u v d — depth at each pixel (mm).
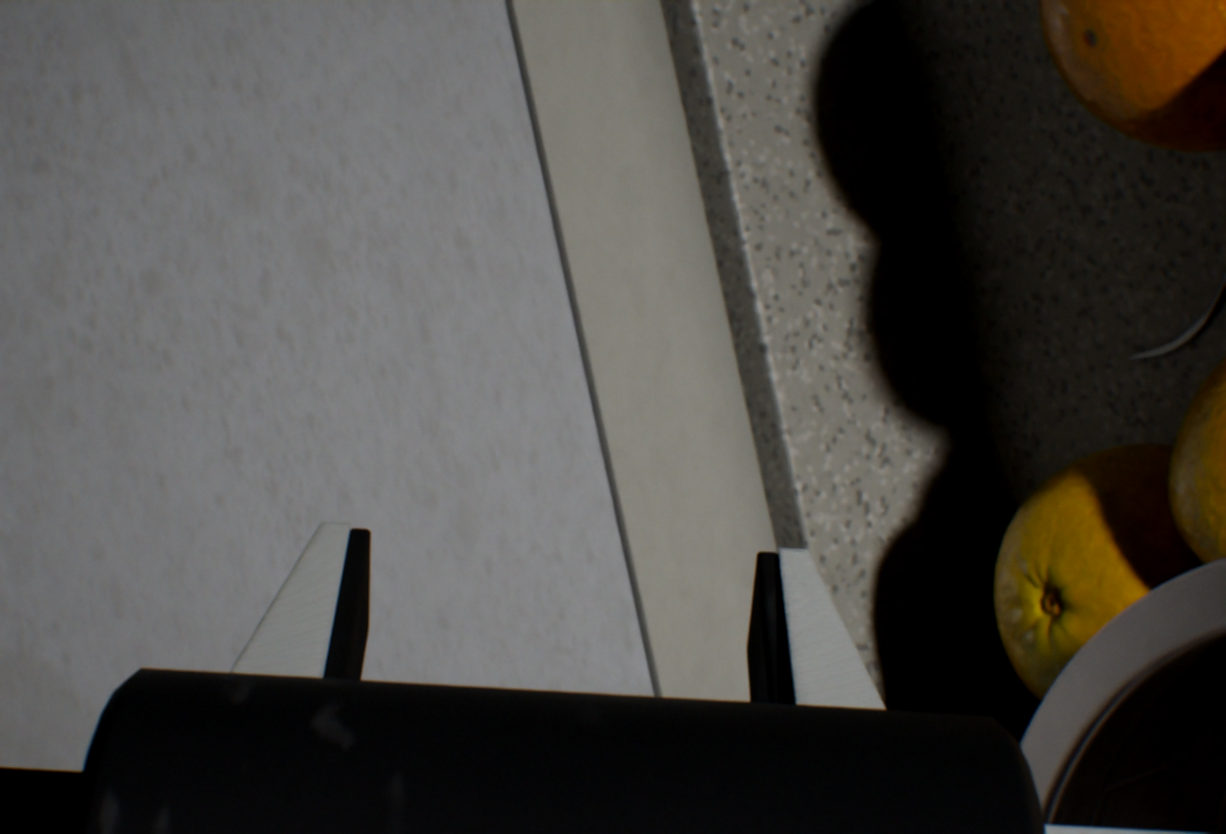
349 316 662
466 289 682
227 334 643
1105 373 697
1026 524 633
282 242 653
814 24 729
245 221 648
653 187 712
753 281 710
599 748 145
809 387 717
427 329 674
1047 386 717
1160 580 605
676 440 710
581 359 700
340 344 660
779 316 713
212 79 646
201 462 636
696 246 719
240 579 639
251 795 140
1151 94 572
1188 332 665
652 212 712
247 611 639
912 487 735
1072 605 617
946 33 723
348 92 667
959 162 730
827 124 729
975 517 747
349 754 143
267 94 654
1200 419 576
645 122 713
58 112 623
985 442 745
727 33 712
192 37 644
